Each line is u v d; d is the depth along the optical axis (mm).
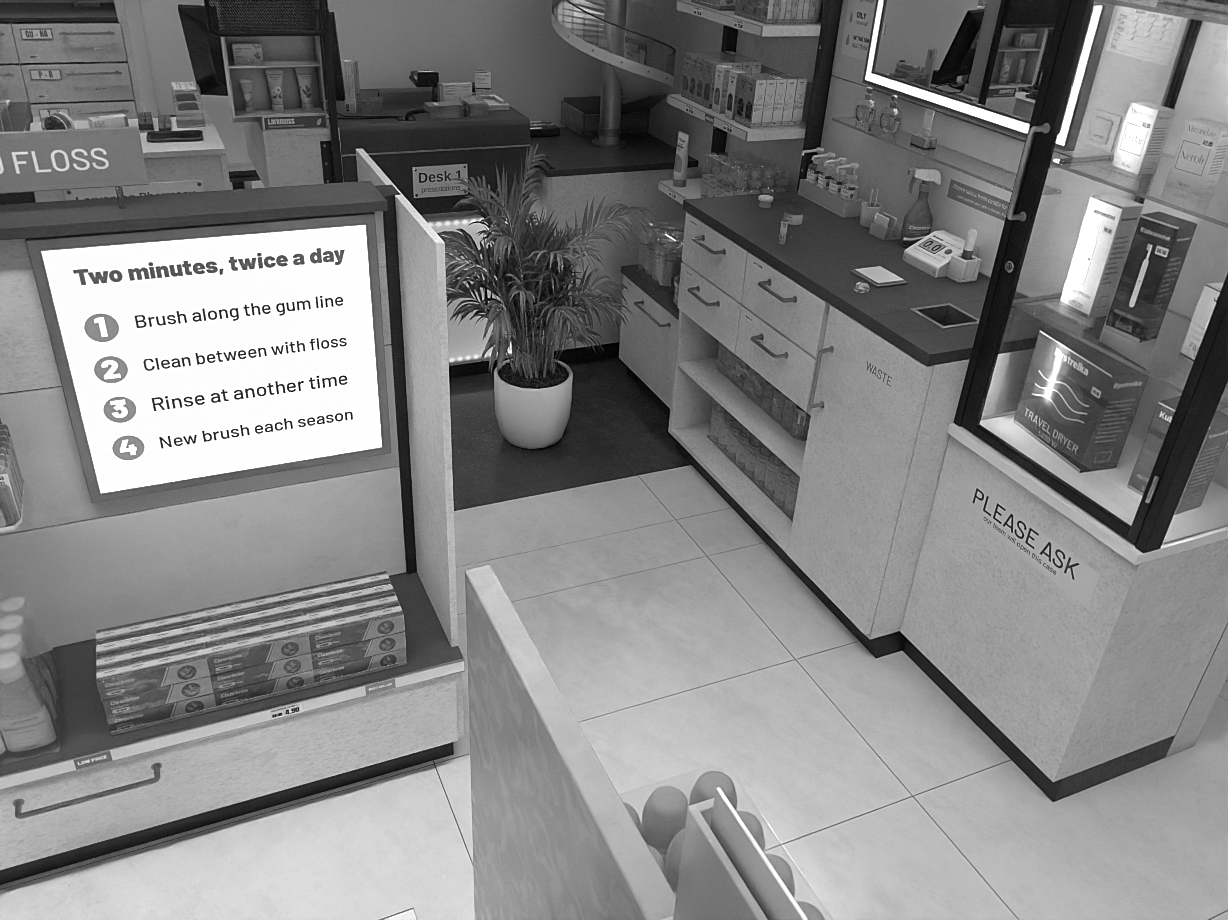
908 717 2593
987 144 2667
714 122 3383
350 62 3517
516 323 3445
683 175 3723
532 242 3302
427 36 4059
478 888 895
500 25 4162
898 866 2204
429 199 3667
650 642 2785
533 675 644
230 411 2049
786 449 3011
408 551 2420
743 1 3188
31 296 1814
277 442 2125
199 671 1976
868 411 2526
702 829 905
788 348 2805
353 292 2034
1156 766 2495
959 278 2682
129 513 2091
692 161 3998
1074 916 2122
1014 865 2223
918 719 2589
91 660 2142
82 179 1776
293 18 3154
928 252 2761
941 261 2712
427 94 3753
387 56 4029
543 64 4319
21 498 1872
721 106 3406
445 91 3760
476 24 4119
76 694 2057
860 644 2826
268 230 1907
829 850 2230
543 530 3212
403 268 2030
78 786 1957
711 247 3097
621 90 4031
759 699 2619
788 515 3182
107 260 1816
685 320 3413
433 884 2104
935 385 2340
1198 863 2254
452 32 4093
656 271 3755
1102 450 2238
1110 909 2141
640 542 3185
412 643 2242
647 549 3155
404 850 2170
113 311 1862
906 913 2106
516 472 3499
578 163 3877
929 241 2794
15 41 5005
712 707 2585
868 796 2366
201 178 3252
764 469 3281
